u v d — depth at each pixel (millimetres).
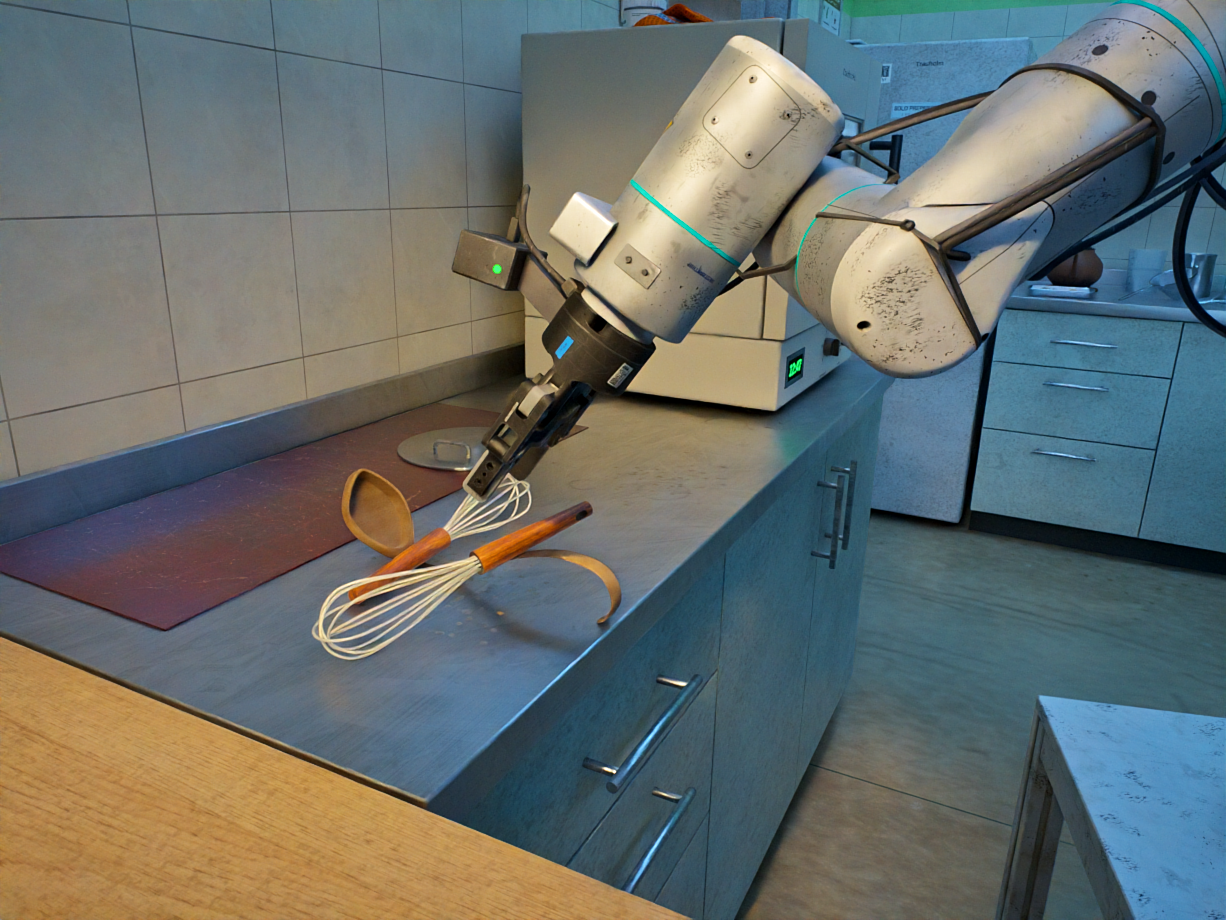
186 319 1070
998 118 502
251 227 1134
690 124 569
